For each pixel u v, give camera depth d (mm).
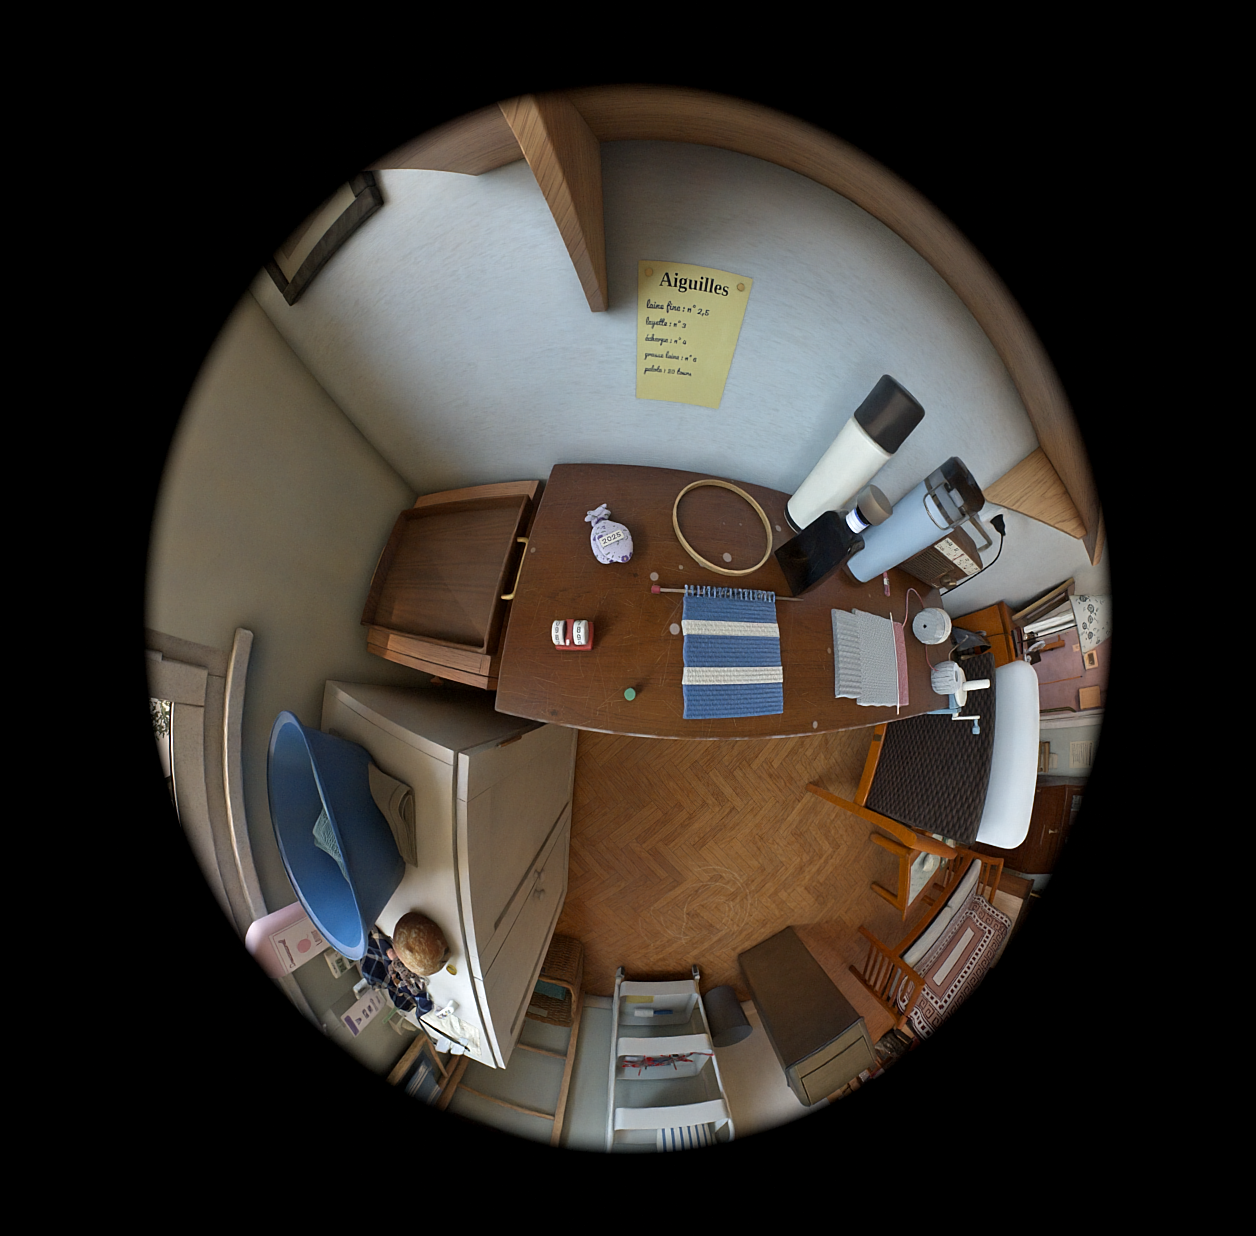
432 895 151
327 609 240
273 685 121
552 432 329
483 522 390
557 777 611
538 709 269
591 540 318
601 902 688
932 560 244
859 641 278
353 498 263
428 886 155
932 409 108
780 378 196
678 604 304
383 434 258
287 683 149
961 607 503
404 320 107
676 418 293
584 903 685
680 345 191
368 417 212
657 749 896
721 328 161
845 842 689
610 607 304
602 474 369
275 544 119
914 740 401
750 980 380
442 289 95
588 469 373
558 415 299
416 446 309
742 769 859
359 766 163
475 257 77
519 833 345
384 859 123
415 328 124
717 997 404
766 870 703
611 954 584
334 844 106
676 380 236
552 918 465
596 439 343
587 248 70
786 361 172
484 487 424
